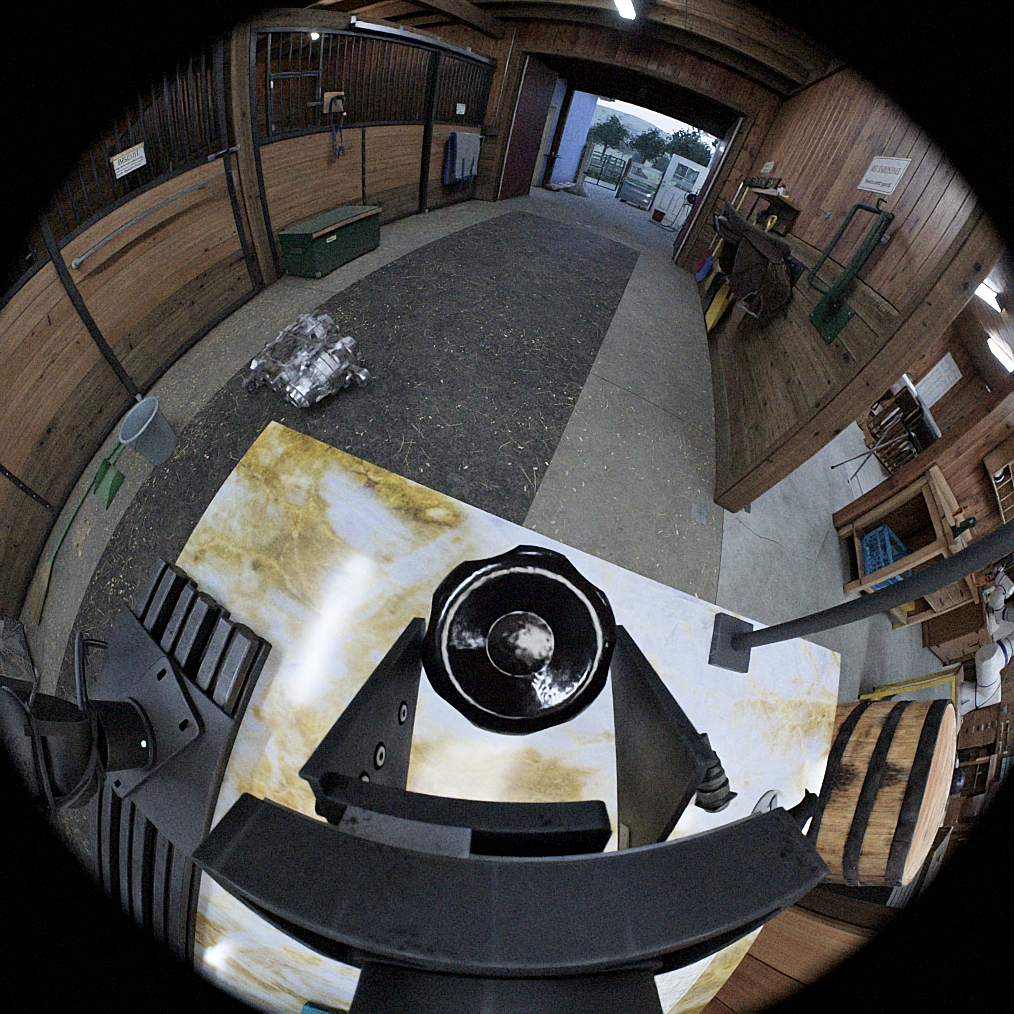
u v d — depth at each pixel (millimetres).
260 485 294
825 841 259
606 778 228
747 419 1370
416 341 1615
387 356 1529
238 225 1135
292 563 268
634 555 1256
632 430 1569
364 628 258
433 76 1225
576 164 5798
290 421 1261
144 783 90
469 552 307
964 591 680
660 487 1437
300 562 270
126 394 1033
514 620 105
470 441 1363
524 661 102
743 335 1625
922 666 1258
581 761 234
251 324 1547
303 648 237
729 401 1631
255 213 1216
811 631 196
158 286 869
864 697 1022
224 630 192
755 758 242
